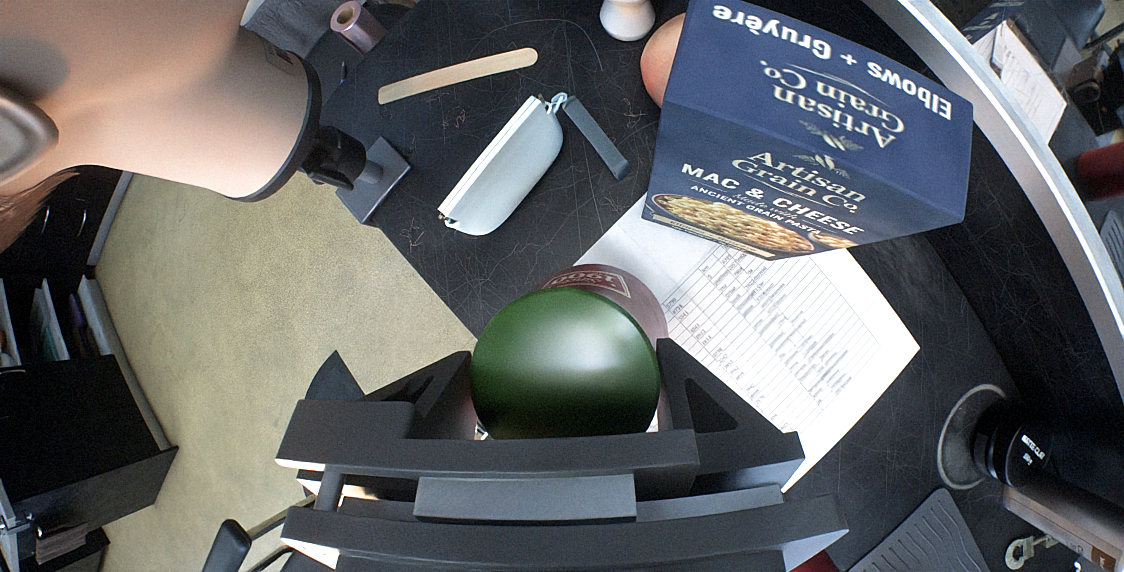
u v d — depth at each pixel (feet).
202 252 4.749
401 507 0.252
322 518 0.222
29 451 2.776
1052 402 0.691
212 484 4.866
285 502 4.574
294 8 2.265
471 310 1.115
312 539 0.211
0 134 0.171
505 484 0.241
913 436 0.905
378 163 1.132
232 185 0.615
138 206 5.115
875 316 0.926
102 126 0.326
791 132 0.338
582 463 0.238
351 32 1.885
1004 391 0.837
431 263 1.133
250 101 0.521
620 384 0.372
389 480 0.275
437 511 0.231
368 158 1.138
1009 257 0.632
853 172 0.332
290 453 0.258
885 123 0.317
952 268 0.865
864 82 0.318
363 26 1.902
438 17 1.122
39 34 0.168
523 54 1.072
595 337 0.375
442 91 1.121
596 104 1.047
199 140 0.474
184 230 4.835
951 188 0.305
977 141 0.542
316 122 0.670
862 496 0.934
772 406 0.982
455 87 1.114
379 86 1.158
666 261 1.025
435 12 1.123
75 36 0.203
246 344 4.600
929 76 0.548
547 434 0.384
